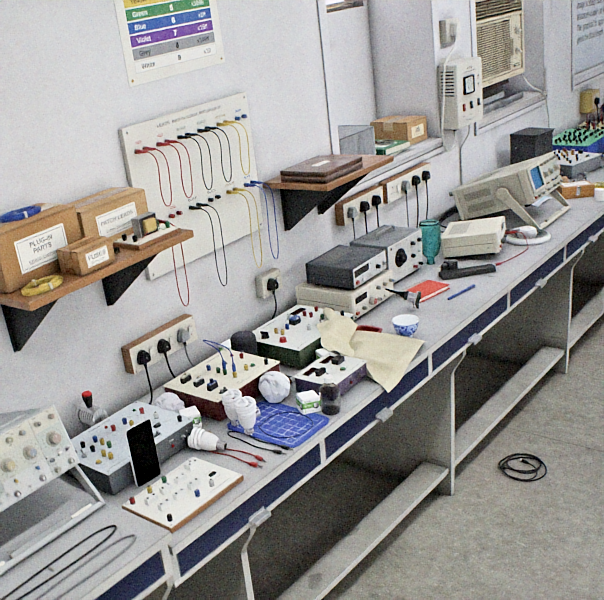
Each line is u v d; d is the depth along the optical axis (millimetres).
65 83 1997
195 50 2276
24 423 1683
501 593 2430
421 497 2760
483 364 3770
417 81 3294
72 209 1897
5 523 1809
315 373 2220
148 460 1972
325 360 2297
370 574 2622
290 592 2440
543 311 3504
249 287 2683
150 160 2231
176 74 2246
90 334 2244
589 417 3205
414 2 3140
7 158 1931
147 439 1952
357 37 3290
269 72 2519
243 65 2429
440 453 2866
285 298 2835
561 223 3194
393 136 3303
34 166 1991
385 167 3100
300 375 2244
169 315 2447
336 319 2484
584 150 3936
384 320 2618
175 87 2257
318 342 2425
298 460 2050
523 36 3898
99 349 2280
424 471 2877
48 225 1859
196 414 2176
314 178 2475
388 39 3298
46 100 1970
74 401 2257
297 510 3008
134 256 1923
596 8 4352
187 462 1983
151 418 2137
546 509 2744
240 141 2470
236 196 2513
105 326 2276
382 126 3323
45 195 2034
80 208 1986
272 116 2575
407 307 2681
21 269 1833
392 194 3111
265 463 1976
